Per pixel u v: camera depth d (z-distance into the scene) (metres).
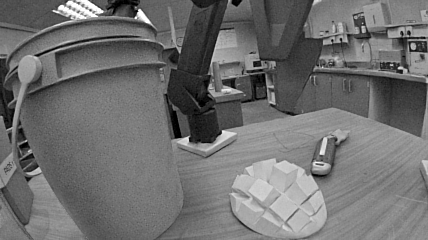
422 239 0.052
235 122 1.528
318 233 0.120
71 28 0.078
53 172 0.094
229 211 0.176
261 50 0.058
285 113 3.365
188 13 3.584
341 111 0.420
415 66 0.794
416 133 1.060
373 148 0.216
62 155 0.091
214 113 0.338
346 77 1.570
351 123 0.330
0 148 0.132
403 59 0.930
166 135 0.168
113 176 0.113
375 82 1.275
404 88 1.168
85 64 0.089
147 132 0.136
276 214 0.137
